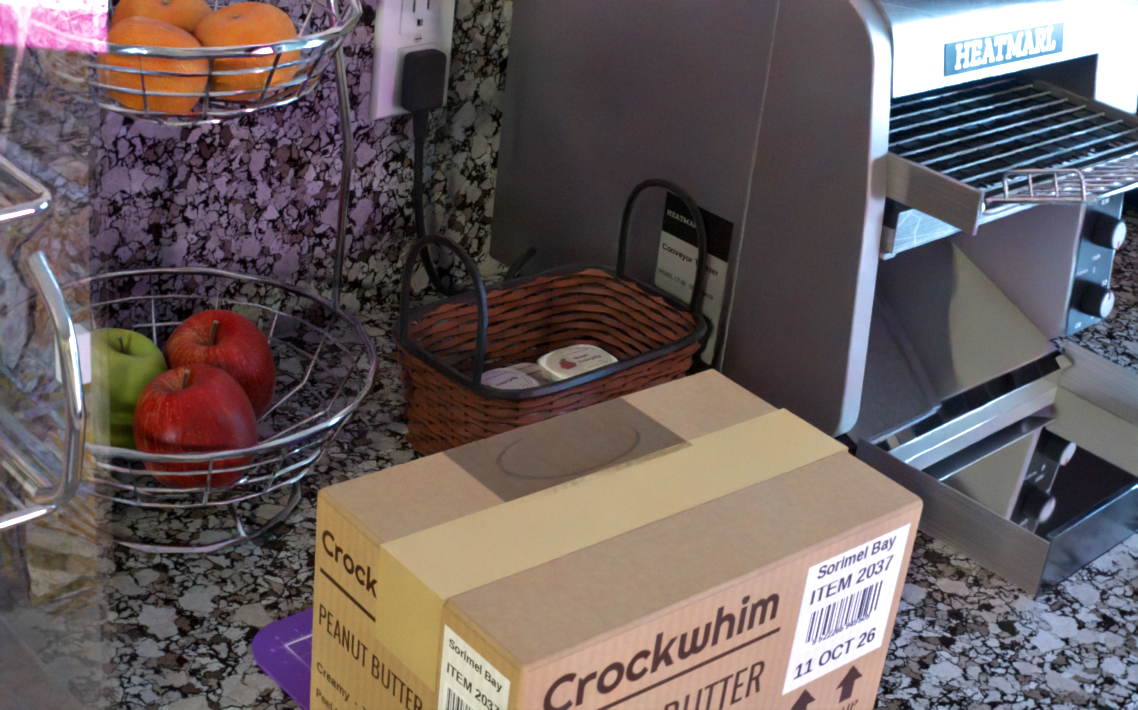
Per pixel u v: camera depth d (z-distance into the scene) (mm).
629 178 1195
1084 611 1031
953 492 1068
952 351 1241
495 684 712
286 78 920
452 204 1309
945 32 1063
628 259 1215
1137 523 1118
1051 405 1276
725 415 906
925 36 1049
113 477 994
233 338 1024
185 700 865
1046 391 1296
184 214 1134
